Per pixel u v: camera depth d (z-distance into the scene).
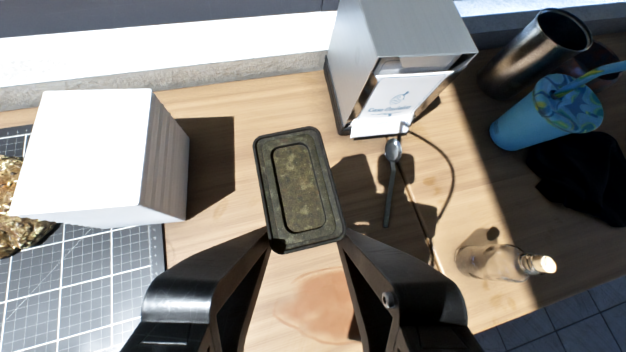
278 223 0.112
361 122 0.310
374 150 0.349
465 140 0.372
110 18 0.320
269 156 0.123
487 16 0.430
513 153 0.373
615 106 0.433
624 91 0.449
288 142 0.126
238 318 0.095
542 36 0.310
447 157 0.358
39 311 0.241
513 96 0.401
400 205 0.325
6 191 0.242
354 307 0.106
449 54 0.217
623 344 1.183
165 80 0.340
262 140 0.126
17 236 0.244
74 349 0.234
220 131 0.333
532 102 0.306
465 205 0.335
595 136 0.364
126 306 0.251
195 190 0.302
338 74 0.315
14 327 0.235
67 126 0.205
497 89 0.389
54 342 0.235
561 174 0.358
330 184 0.119
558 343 1.153
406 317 0.064
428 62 0.222
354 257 0.104
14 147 0.292
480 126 0.384
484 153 0.368
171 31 0.343
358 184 0.328
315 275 0.284
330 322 0.268
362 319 0.095
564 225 0.341
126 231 0.275
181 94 0.345
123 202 0.189
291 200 0.119
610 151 0.352
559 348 1.146
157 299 0.065
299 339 0.260
